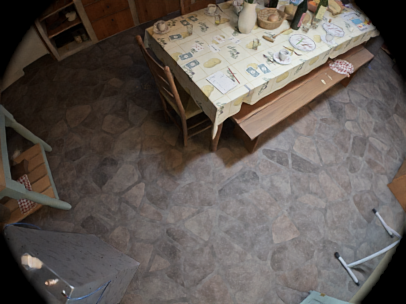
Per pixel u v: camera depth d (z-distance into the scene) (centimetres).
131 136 176.8
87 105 191.7
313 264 133.7
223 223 146.4
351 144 176.9
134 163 166.0
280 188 158.2
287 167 166.0
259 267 133.5
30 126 181.2
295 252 137.6
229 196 155.1
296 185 159.4
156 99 195.0
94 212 148.0
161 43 118.9
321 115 190.1
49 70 215.7
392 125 188.3
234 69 109.5
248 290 127.1
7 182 88.0
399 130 186.0
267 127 129.7
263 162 167.7
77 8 186.4
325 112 191.9
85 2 185.1
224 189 157.4
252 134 127.3
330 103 197.2
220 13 135.1
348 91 206.1
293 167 166.1
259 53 116.1
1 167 81.1
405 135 183.6
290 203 153.2
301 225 145.8
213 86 103.8
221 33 124.1
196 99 114.1
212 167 165.3
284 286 127.9
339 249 137.6
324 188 158.3
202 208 151.0
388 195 155.1
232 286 128.3
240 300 124.4
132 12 230.5
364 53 170.8
